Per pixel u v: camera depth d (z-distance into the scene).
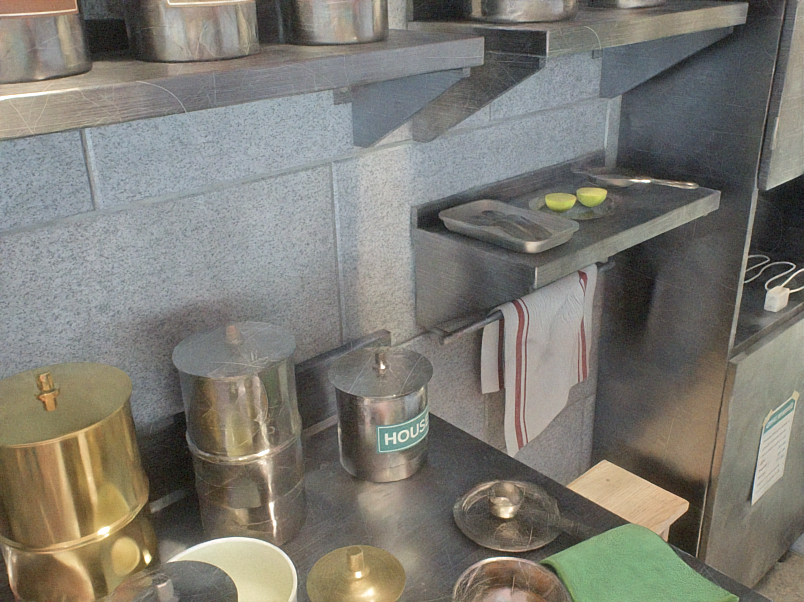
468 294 1.105
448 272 1.123
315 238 1.039
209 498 0.858
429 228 1.136
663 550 0.839
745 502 1.635
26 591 0.723
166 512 0.947
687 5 1.132
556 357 1.375
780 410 1.615
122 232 0.857
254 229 0.970
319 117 0.988
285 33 0.800
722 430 1.459
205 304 0.953
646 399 1.563
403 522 0.920
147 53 0.691
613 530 0.866
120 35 0.780
